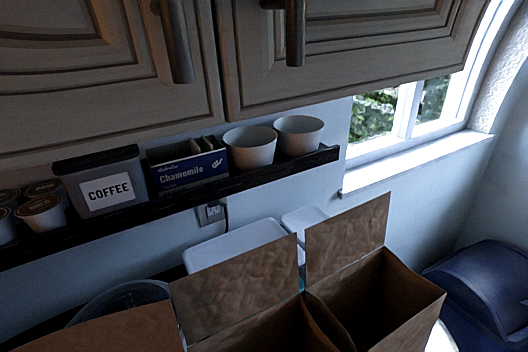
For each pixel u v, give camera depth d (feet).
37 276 1.752
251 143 1.982
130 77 0.581
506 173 4.003
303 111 2.177
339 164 2.632
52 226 1.324
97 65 0.551
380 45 0.858
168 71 0.602
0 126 0.513
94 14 0.529
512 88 3.521
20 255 1.261
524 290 3.650
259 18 0.643
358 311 1.903
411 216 3.730
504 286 3.600
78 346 0.988
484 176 4.244
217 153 1.619
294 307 1.477
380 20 0.832
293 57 0.569
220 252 2.011
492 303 3.455
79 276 1.876
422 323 1.409
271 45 0.690
